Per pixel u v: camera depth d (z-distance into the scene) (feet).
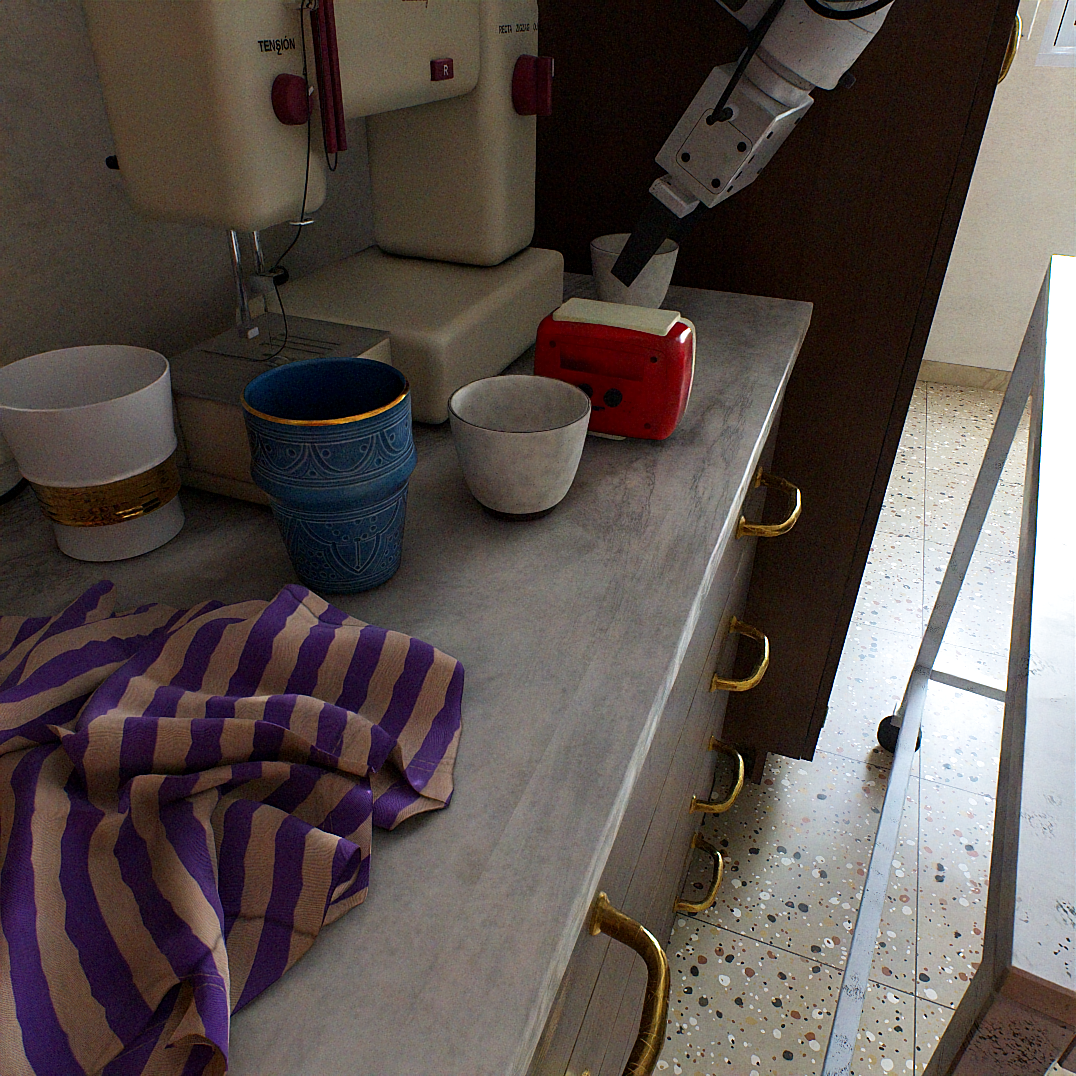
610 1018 1.941
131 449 1.434
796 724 4.346
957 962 3.816
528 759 1.153
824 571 3.847
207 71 1.333
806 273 3.237
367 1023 0.856
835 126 2.960
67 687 1.085
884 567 6.439
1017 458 7.987
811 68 2.072
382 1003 0.873
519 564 1.543
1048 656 1.340
